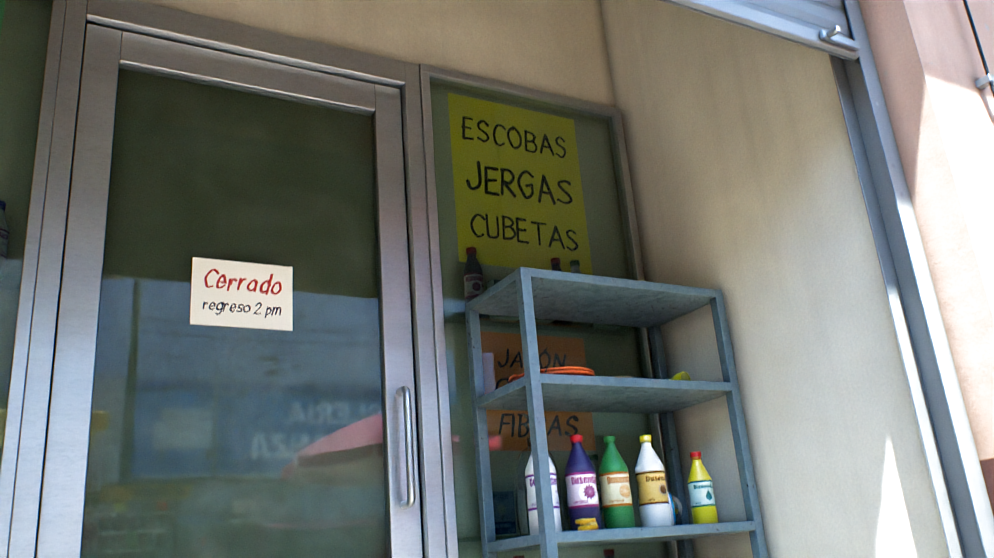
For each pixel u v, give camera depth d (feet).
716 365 8.395
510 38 9.857
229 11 8.192
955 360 6.232
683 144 9.144
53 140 6.865
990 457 5.938
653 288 7.906
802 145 7.696
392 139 8.566
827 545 7.057
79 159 7.012
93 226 6.890
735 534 7.965
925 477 6.352
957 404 6.093
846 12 7.239
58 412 6.325
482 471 7.527
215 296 7.235
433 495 7.419
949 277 6.335
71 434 6.318
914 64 6.761
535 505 7.027
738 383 8.114
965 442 5.993
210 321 7.145
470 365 7.893
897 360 6.651
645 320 8.839
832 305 7.243
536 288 7.585
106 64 7.392
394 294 7.999
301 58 8.250
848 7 7.175
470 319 7.988
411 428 7.424
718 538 8.151
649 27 9.866
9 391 6.101
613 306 8.284
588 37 10.497
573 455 7.358
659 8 9.733
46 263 6.534
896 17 6.947
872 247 6.948
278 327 7.410
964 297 6.217
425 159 8.525
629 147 9.990
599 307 8.278
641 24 10.007
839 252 7.231
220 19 8.116
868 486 6.771
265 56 8.132
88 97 7.220
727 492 8.105
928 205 6.541
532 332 7.089
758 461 7.803
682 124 9.189
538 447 6.753
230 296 7.297
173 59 7.711
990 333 6.022
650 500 7.529
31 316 6.333
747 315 8.095
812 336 7.398
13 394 6.106
